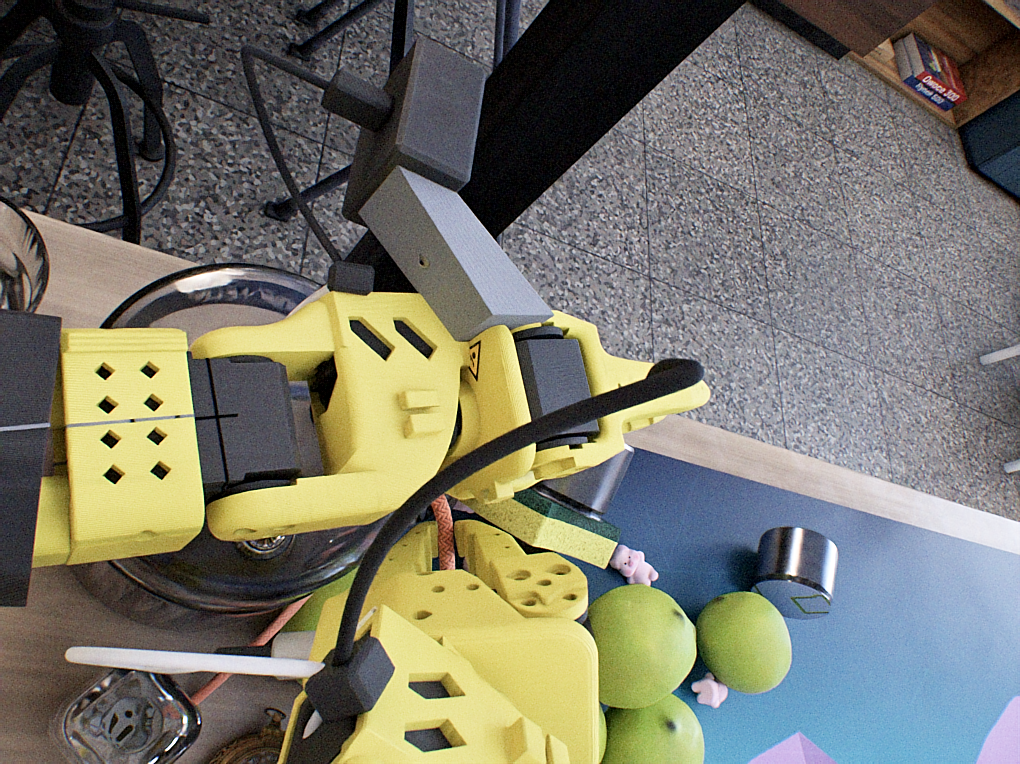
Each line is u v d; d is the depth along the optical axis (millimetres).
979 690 764
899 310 2442
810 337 2145
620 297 1822
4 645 385
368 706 133
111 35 942
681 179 2106
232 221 1387
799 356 2089
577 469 243
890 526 782
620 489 623
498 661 177
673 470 659
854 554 738
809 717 637
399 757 133
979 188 3131
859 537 751
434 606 185
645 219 1970
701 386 290
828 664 670
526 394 234
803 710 637
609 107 735
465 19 1896
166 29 1459
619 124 2055
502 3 1449
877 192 2650
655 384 95
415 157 218
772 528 651
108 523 177
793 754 615
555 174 820
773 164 2370
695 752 473
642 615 451
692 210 2082
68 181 1262
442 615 181
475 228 231
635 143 2061
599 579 582
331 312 228
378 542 118
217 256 1349
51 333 182
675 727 473
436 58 233
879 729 673
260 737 414
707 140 2236
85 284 471
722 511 671
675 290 1930
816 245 2329
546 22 733
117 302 477
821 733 638
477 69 240
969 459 2347
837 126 2674
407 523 115
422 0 1843
